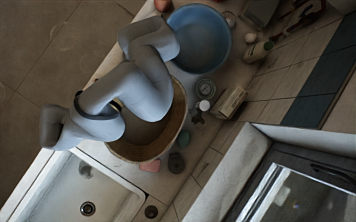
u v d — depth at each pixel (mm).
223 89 1118
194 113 1099
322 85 597
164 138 1025
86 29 1879
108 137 581
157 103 582
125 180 1052
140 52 649
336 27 705
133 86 517
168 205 1084
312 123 544
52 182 1232
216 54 1090
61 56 1853
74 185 1262
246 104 1001
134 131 1056
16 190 995
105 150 1046
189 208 836
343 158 559
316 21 864
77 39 1870
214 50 1102
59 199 1251
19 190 997
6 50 1797
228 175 851
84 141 1034
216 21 1038
